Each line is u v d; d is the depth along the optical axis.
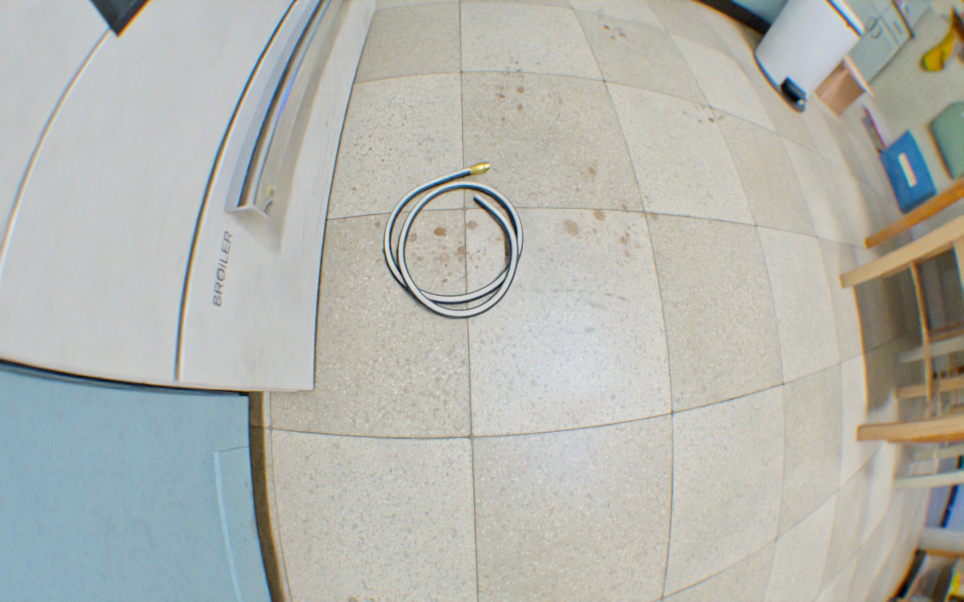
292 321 0.310
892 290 0.466
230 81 0.169
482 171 0.472
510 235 0.440
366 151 0.494
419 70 0.541
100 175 0.075
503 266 0.451
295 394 0.408
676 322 0.435
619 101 0.531
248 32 0.172
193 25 0.110
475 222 0.465
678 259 0.458
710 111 0.545
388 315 0.434
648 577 0.348
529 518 0.376
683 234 0.468
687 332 0.432
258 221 0.244
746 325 0.435
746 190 0.498
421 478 0.388
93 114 0.060
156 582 0.112
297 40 0.240
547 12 0.602
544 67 0.547
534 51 0.559
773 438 0.389
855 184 0.554
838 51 0.321
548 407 0.409
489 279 0.446
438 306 0.419
